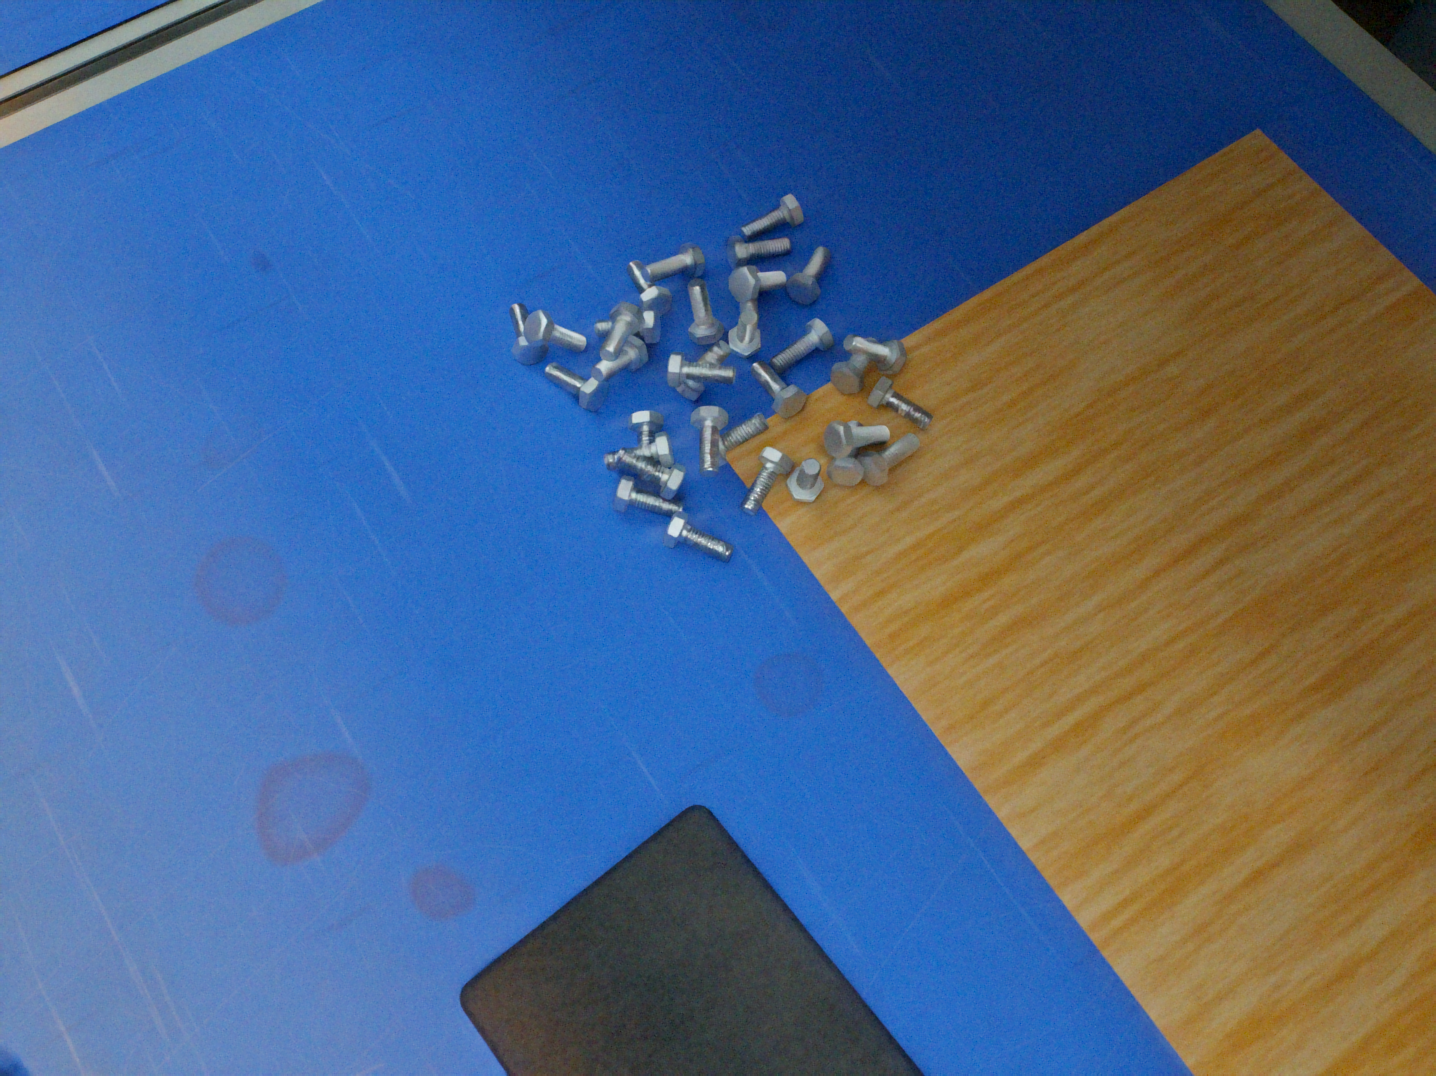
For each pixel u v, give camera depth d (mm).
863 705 372
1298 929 346
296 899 350
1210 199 444
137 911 348
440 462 403
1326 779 363
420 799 361
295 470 402
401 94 462
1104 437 406
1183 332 422
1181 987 340
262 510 396
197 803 360
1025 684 374
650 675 375
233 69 466
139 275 431
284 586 386
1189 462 403
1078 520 395
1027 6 480
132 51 477
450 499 398
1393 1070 332
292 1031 336
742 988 333
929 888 351
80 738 367
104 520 395
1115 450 405
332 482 400
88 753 366
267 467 402
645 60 469
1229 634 380
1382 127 457
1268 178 447
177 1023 337
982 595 385
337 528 394
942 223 440
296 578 387
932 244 437
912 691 373
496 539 392
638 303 427
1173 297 427
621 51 470
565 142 454
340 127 456
